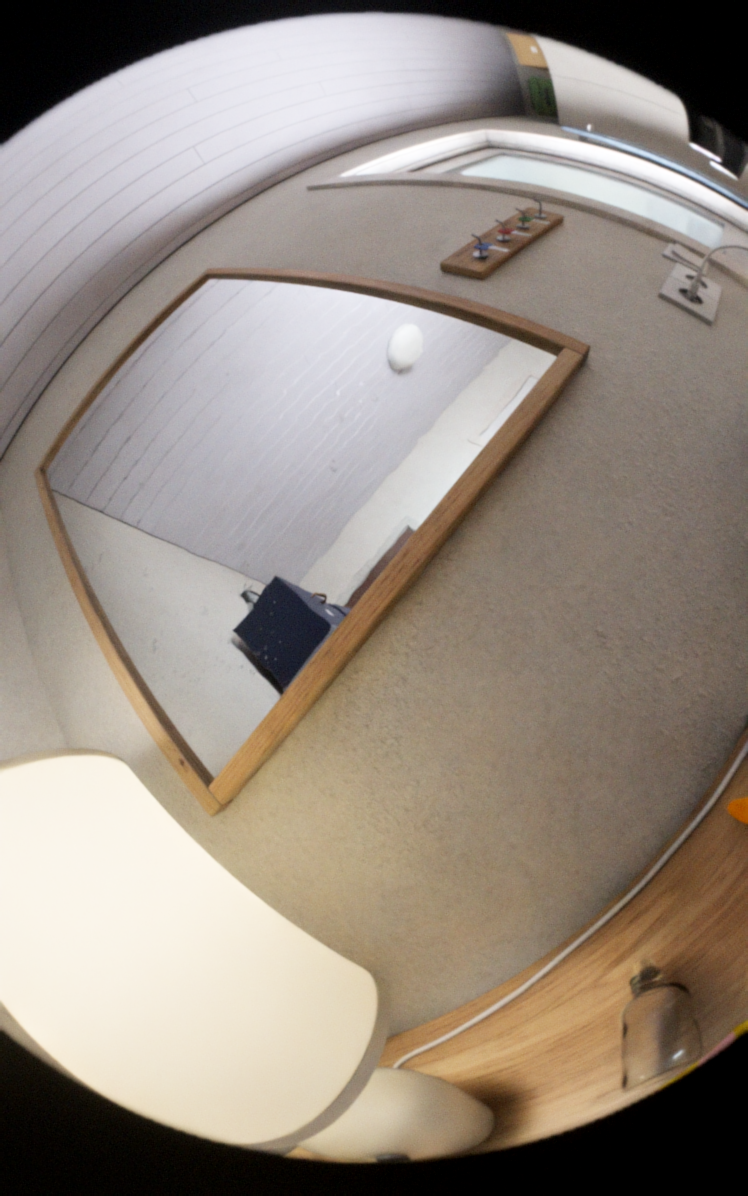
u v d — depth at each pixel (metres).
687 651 0.212
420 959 0.204
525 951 0.184
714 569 0.217
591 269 0.312
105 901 0.075
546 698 0.237
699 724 0.196
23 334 0.543
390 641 0.277
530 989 0.141
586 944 0.148
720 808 0.145
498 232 0.326
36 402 0.718
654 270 0.287
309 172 0.701
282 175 0.703
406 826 0.240
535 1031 0.095
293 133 0.555
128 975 0.053
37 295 0.496
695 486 0.233
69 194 0.312
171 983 0.059
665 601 0.225
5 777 0.088
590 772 0.215
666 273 0.281
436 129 0.700
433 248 0.387
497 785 0.231
